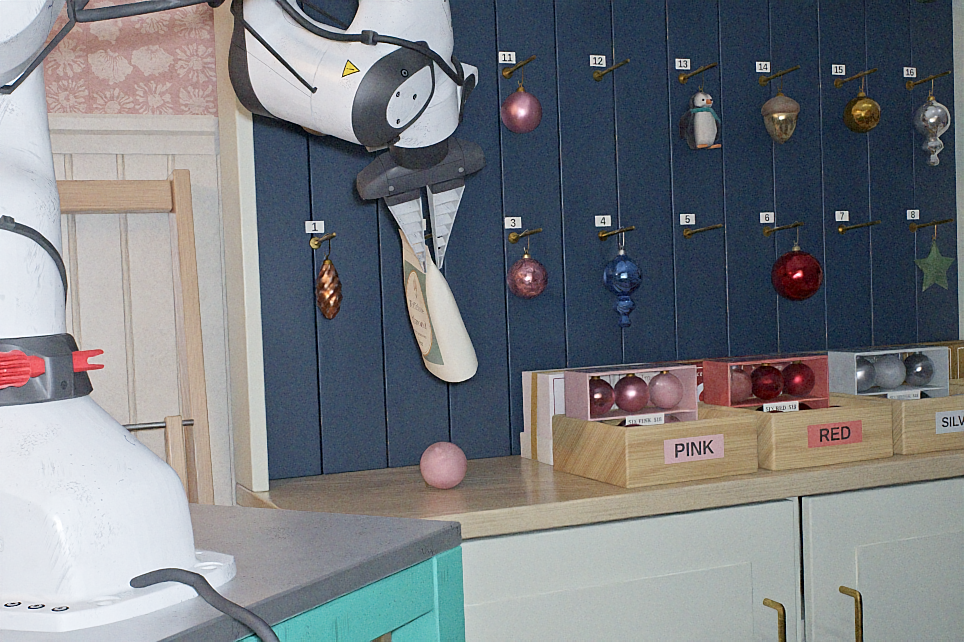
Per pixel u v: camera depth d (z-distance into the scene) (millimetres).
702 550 1564
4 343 687
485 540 1448
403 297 1786
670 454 1572
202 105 1712
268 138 1703
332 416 1749
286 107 1156
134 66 1676
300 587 691
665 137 1950
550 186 1873
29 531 643
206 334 1720
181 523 704
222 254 1727
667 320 1960
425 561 816
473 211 1825
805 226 2059
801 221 2056
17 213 698
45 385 690
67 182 1599
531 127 1791
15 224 690
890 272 2131
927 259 2097
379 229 1770
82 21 693
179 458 1576
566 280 1888
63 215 1642
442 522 851
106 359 1668
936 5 2156
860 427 1691
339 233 1746
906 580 1689
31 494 644
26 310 701
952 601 1722
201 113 1712
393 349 1782
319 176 1733
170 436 1574
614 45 1910
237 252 1628
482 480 1649
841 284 2091
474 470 1735
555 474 1675
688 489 1545
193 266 1633
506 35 1839
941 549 1712
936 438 1745
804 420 1653
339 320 1749
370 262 1765
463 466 1578
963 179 2170
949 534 1717
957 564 1724
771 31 2023
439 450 1573
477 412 1836
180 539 700
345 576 729
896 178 2131
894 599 1682
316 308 1736
